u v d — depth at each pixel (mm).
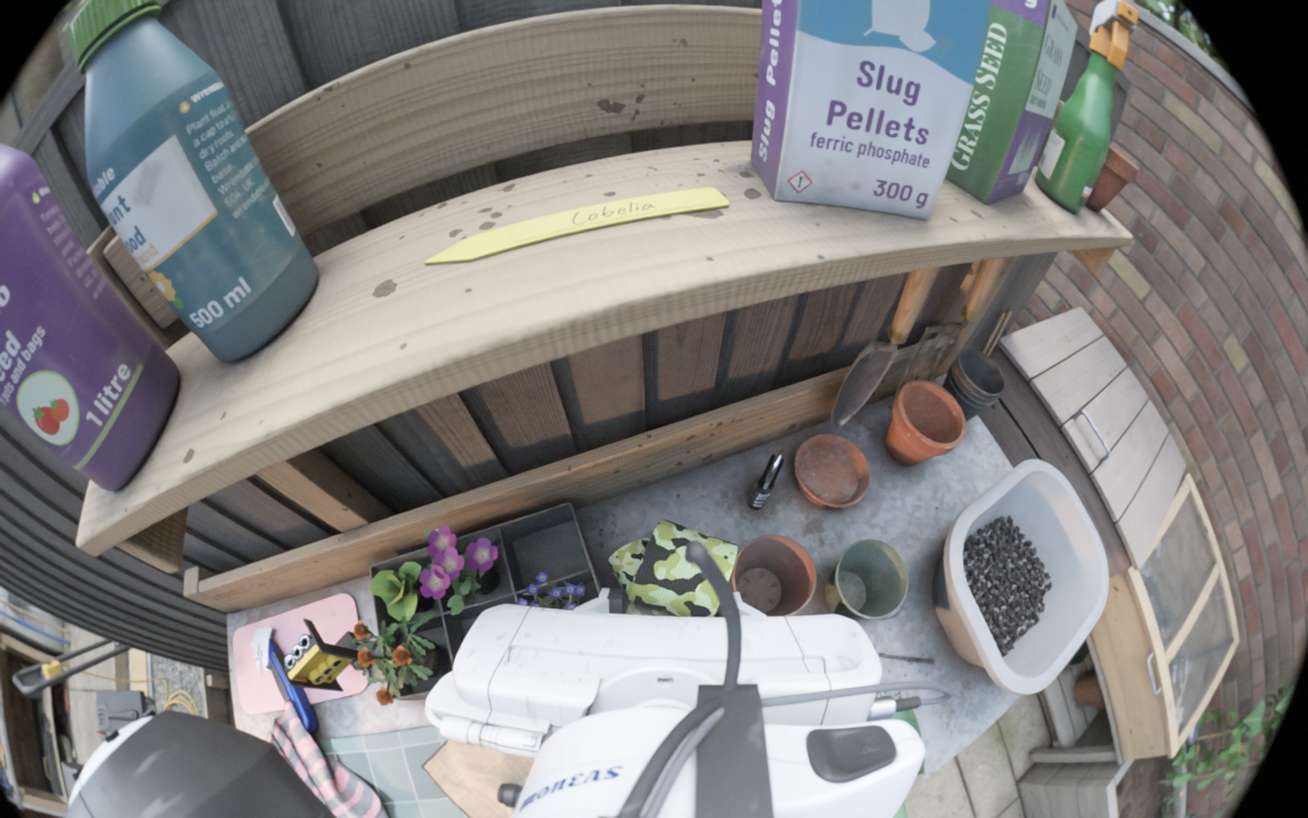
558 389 463
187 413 130
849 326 542
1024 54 91
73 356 68
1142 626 450
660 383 513
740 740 91
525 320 133
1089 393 647
